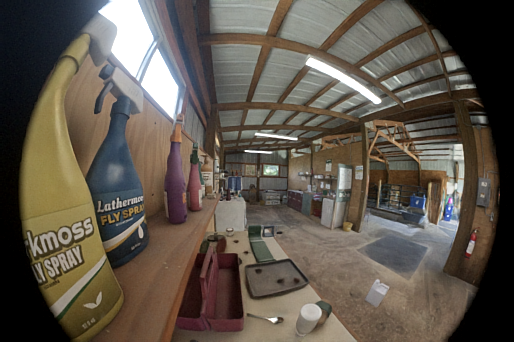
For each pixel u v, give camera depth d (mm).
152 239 186
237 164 6660
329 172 3982
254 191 6159
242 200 2475
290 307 390
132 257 118
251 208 5498
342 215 3242
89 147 94
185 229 252
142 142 253
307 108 2194
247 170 6743
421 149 3516
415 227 2383
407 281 859
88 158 95
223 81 1343
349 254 1932
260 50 879
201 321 255
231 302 409
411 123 2829
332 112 2340
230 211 2290
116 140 101
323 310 318
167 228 244
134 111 131
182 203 278
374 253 1783
